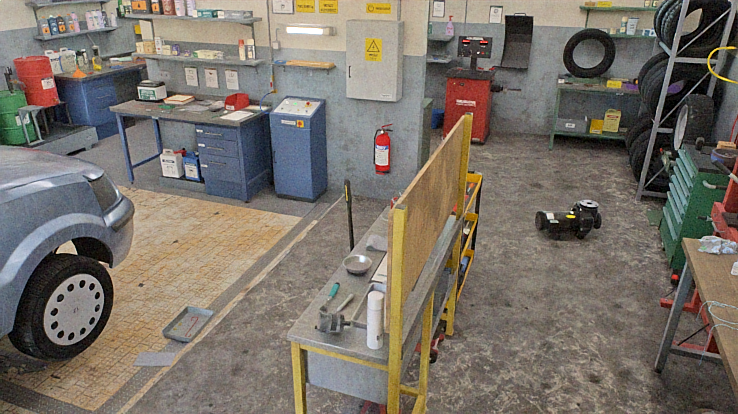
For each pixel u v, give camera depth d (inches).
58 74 279.37
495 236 191.72
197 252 180.73
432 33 302.58
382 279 103.57
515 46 288.08
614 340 139.33
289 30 203.38
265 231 194.89
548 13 277.65
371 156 215.15
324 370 91.84
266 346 136.89
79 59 293.91
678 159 170.00
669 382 125.55
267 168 231.69
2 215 101.21
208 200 219.69
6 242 101.99
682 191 160.50
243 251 181.42
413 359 132.57
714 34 198.30
